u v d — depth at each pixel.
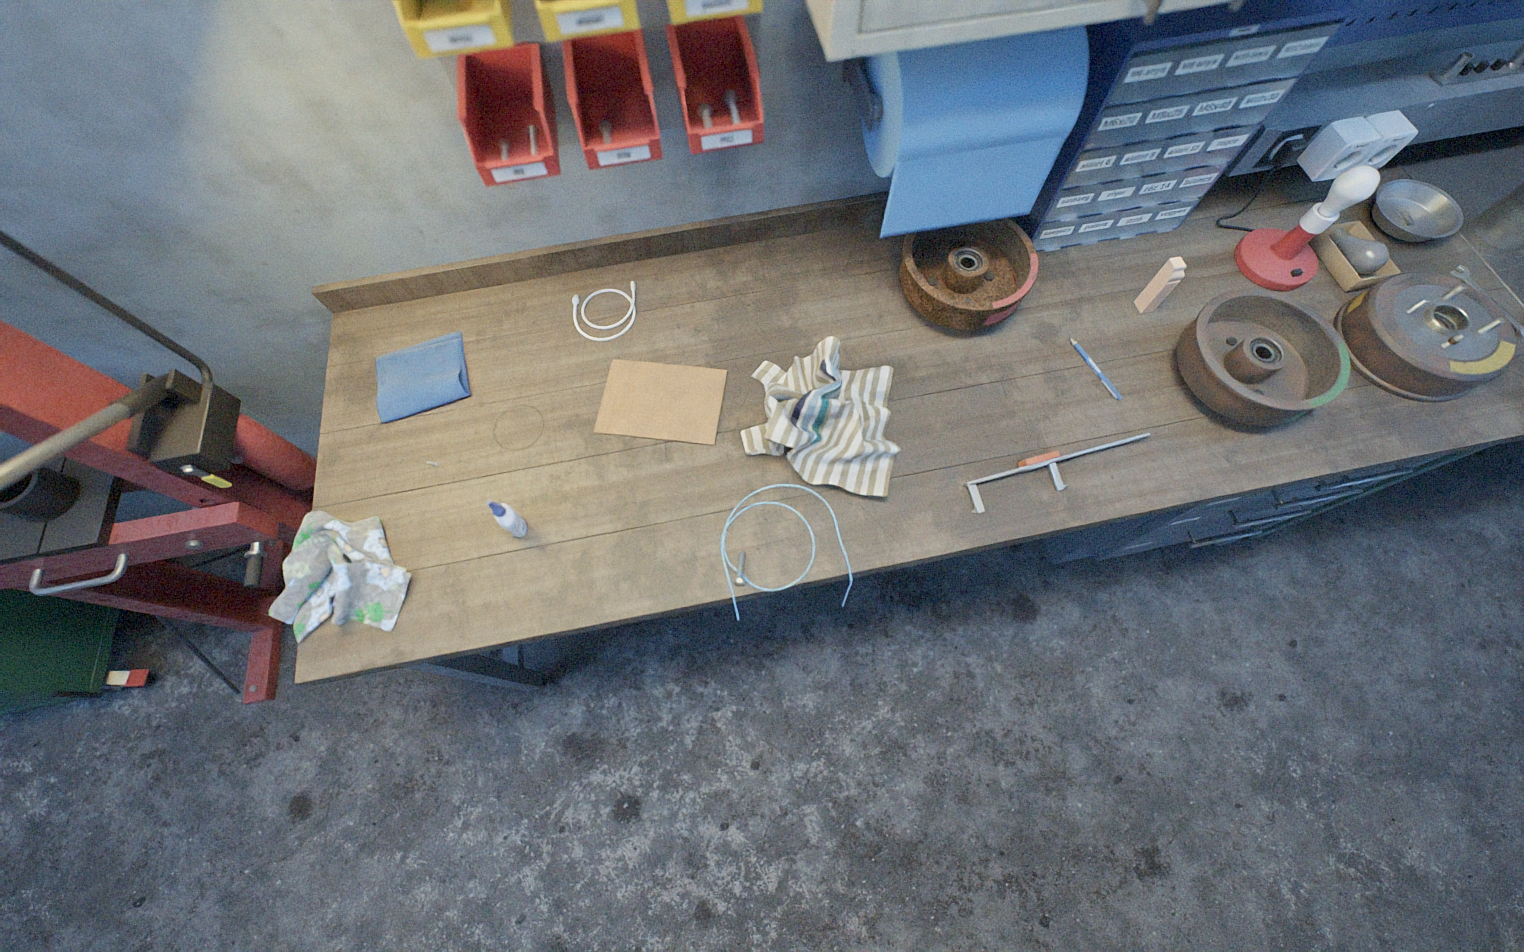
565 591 0.944
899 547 0.965
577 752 1.672
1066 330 1.124
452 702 1.727
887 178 1.160
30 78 0.754
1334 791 1.609
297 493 1.251
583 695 1.733
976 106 0.809
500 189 1.017
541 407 1.074
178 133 0.841
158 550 1.102
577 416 1.066
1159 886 1.530
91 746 1.695
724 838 1.586
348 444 1.051
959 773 1.639
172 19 0.728
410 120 0.885
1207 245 1.201
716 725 1.696
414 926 1.518
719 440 1.044
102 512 1.051
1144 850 1.561
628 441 1.045
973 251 1.092
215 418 0.968
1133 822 1.586
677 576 0.952
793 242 1.216
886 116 0.854
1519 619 1.779
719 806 1.616
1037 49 0.794
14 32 0.710
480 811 1.619
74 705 1.739
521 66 0.833
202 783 1.653
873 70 0.870
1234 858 1.552
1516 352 1.092
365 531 0.956
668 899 1.533
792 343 1.120
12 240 0.760
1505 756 1.637
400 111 0.871
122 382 1.244
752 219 1.163
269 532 1.135
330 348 1.131
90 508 1.054
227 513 1.068
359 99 0.846
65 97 0.779
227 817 1.620
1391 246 1.193
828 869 1.554
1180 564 1.856
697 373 1.090
